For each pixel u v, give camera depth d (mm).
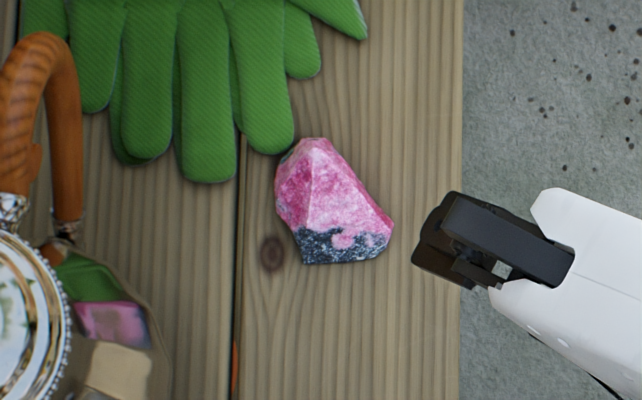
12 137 643
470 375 1712
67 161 725
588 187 1757
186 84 855
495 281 646
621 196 1758
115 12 859
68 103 699
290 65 863
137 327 725
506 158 1757
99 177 848
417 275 849
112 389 698
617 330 575
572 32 1788
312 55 864
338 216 828
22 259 632
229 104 854
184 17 861
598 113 1773
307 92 864
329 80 865
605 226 598
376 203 855
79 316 682
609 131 1770
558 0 1794
